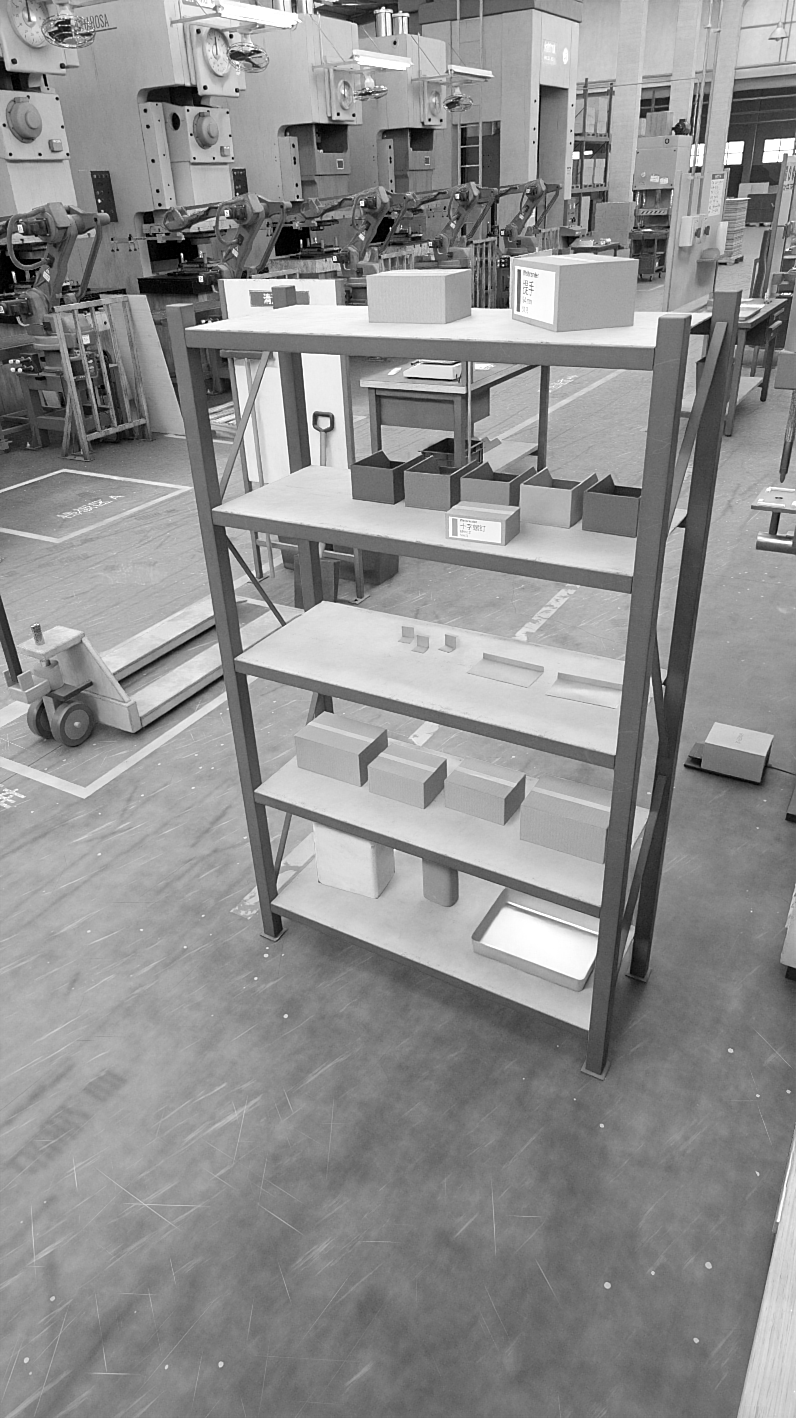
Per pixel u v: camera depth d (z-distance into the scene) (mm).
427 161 13540
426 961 2270
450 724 1854
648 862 2182
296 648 2133
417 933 2357
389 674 1999
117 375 7707
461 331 1537
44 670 3359
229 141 10020
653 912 2250
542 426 6318
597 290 1462
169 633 4178
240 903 2690
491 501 1769
